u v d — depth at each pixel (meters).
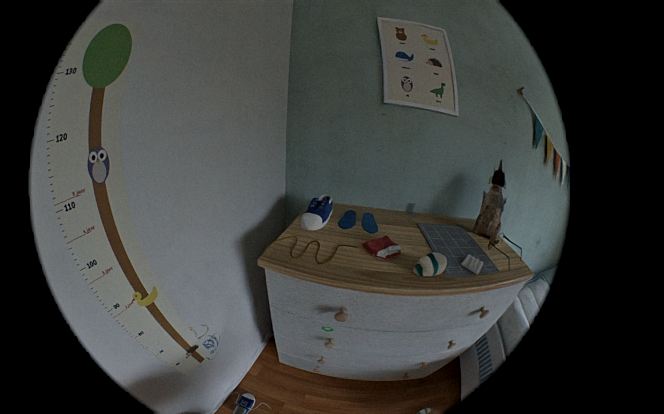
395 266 0.332
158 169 0.251
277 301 0.403
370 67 0.562
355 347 0.362
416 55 0.459
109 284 0.128
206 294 0.375
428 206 0.605
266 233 0.693
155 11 0.117
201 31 0.243
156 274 0.239
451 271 0.267
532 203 0.300
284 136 0.745
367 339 0.337
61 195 0.063
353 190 0.712
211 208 0.400
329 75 0.630
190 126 0.307
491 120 0.391
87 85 0.074
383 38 0.481
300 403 0.344
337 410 0.279
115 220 0.166
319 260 0.373
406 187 0.628
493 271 0.202
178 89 0.254
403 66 0.498
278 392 0.413
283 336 0.460
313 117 0.700
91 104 0.095
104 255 0.134
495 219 0.322
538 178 0.256
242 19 0.338
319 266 0.352
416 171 0.598
